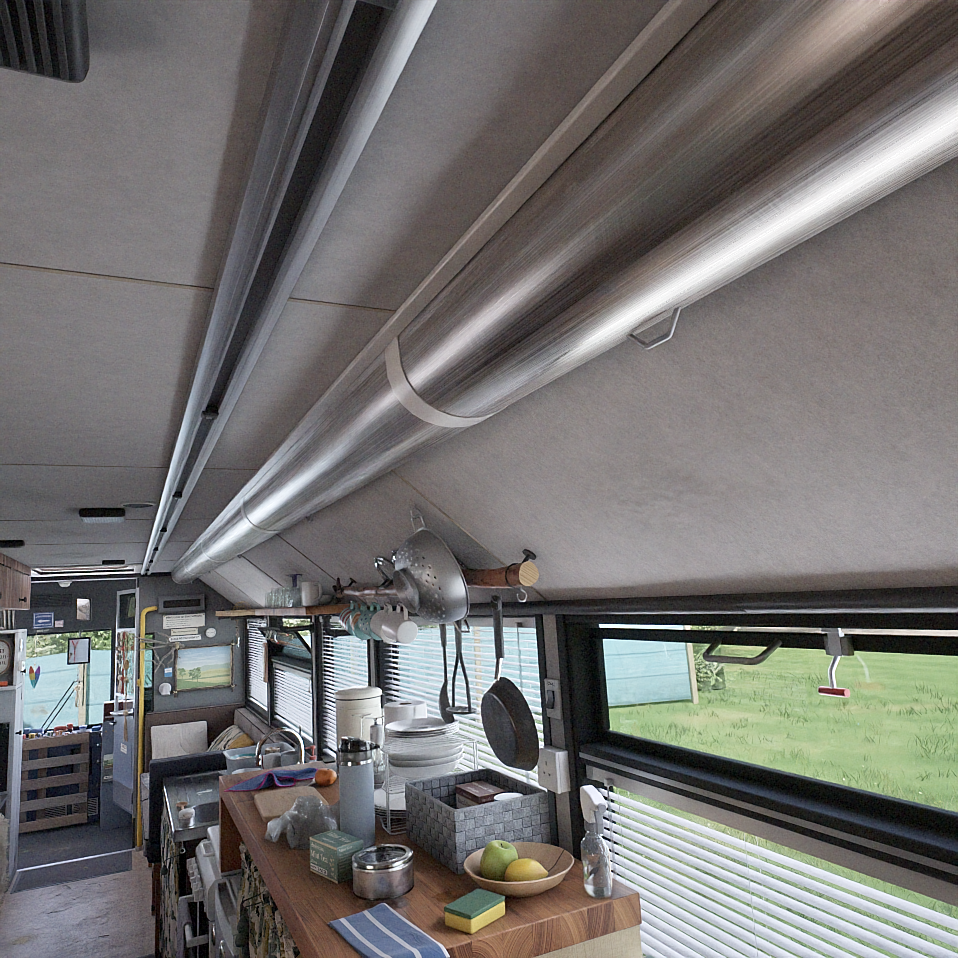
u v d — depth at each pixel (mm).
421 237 685
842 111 383
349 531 2192
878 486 798
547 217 588
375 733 2256
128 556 4165
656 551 1203
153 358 967
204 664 5954
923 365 648
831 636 1051
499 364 757
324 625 2870
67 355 937
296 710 4308
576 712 1586
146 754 5595
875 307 629
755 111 410
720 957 1229
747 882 1179
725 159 440
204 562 3630
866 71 362
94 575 5713
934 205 537
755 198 453
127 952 3844
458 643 1740
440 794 1818
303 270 738
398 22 405
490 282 683
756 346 738
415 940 1223
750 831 1153
